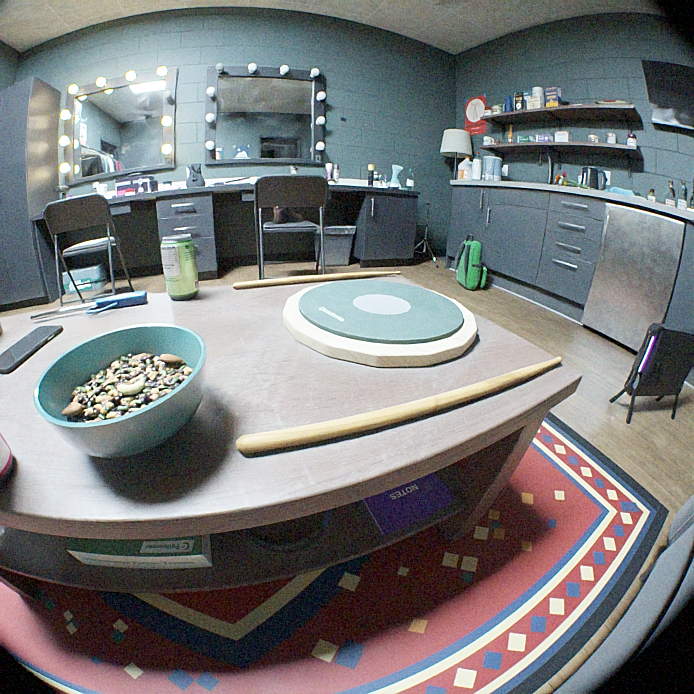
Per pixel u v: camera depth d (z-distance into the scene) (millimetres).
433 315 393
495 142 2288
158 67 1691
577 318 1537
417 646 258
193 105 1975
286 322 400
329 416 241
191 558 285
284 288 580
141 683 130
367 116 2506
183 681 166
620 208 1040
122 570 260
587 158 1504
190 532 150
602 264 1238
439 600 336
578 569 300
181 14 1487
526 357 328
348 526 389
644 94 767
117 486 152
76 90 1402
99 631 197
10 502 102
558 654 143
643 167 1060
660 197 1001
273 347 353
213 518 149
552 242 1602
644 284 980
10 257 1430
